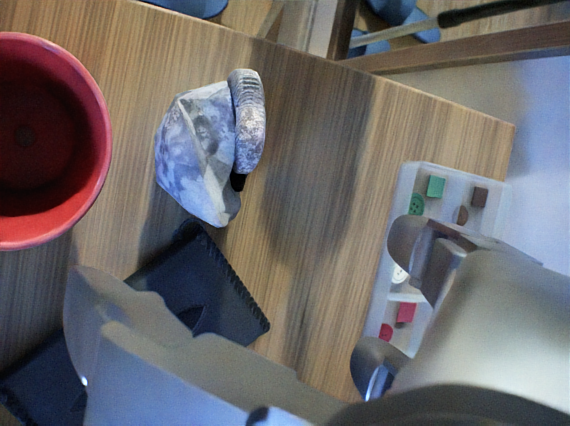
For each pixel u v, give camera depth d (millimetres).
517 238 505
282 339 422
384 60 729
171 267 347
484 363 71
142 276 342
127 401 88
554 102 485
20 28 303
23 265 327
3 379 312
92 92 243
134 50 336
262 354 416
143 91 343
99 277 122
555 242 462
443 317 86
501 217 528
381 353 196
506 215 476
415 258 182
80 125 298
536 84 508
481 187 489
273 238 403
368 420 59
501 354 72
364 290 450
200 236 353
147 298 113
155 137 316
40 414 324
